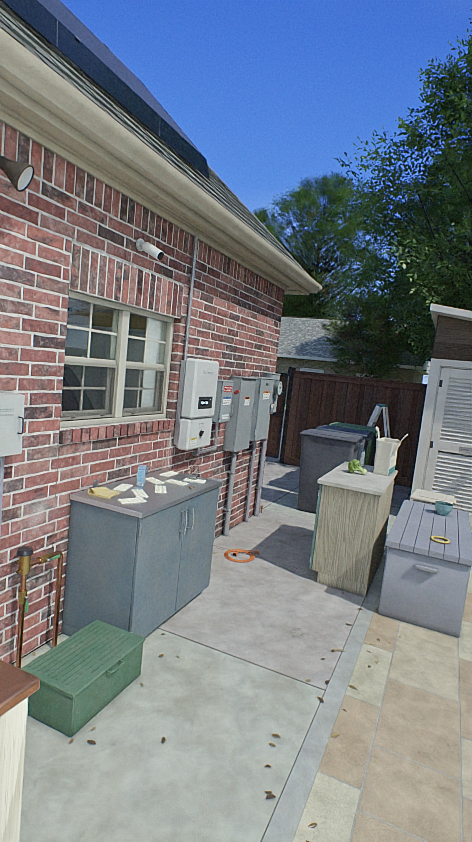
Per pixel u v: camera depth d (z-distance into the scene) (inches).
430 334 324.50
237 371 191.33
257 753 87.44
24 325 95.30
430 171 353.14
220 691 103.06
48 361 102.21
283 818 75.12
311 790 80.64
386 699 106.00
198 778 80.84
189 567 131.39
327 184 1592.28
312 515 240.62
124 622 109.70
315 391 356.66
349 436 243.71
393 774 85.80
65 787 76.56
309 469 242.18
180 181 113.19
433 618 138.11
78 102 82.29
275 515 233.92
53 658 94.53
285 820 74.82
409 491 319.14
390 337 946.20
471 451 237.45
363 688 108.93
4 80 74.14
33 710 89.84
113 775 79.67
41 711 88.98
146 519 108.25
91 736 87.29
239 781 81.10
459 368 237.60
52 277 100.11
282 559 179.63
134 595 108.23
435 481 245.98
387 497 176.40
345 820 75.81
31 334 97.28
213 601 141.98
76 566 114.70
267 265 179.71
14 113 85.28
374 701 104.88
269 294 210.68
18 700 21.08
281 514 236.63
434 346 241.17
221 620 131.83
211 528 140.92
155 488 125.70
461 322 235.63
